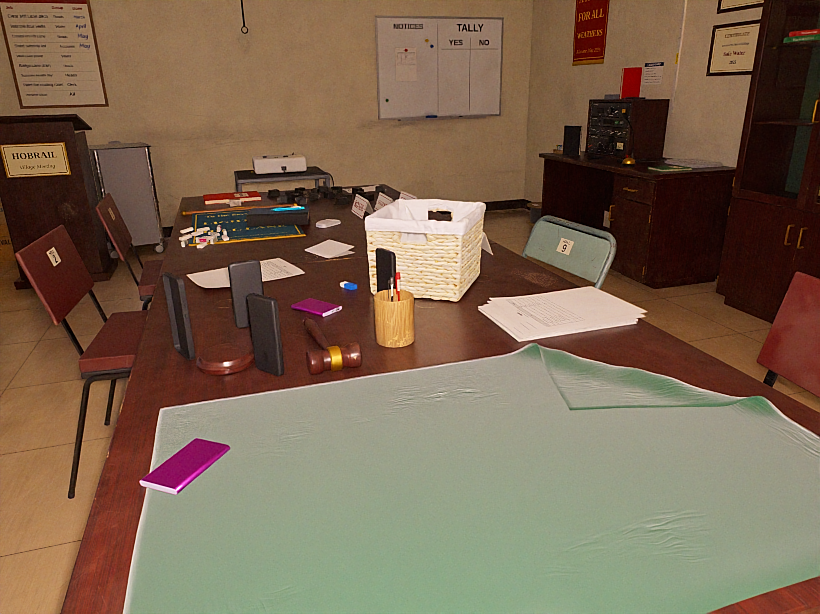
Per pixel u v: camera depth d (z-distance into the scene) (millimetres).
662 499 769
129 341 1980
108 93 5046
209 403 1030
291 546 702
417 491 794
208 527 736
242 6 5068
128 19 4920
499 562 672
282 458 872
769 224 3152
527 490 791
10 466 2154
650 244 3717
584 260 2022
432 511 756
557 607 612
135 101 5125
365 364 1167
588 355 1185
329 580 653
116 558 691
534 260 4573
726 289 3481
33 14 4714
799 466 829
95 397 2634
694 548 687
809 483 793
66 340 3256
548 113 5843
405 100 5789
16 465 2159
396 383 1087
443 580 649
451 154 6123
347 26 5436
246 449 895
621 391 1038
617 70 4778
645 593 627
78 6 4784
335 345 1257
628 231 3867
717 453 862
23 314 3660
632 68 4352
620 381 1068
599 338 1264
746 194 3268
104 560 688
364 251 1985
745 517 734
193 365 1178
